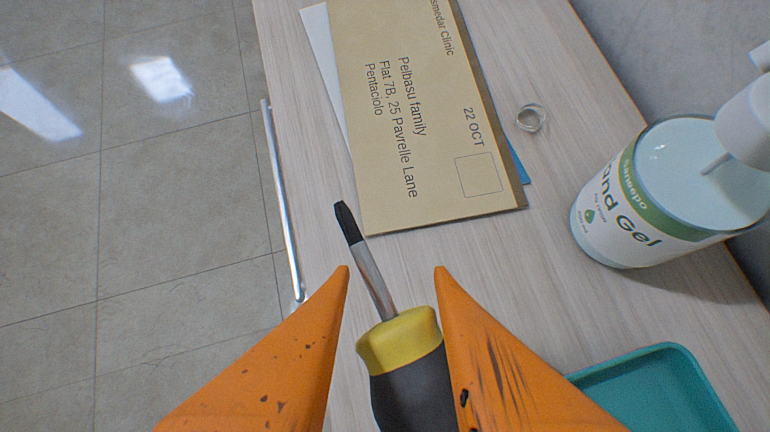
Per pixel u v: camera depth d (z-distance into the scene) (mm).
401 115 277
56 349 1196
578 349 216
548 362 215
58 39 1712
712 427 187
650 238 179
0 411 1138
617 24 285
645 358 206
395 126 274
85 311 1235
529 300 228
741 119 130
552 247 239
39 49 1696
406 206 250
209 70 1585
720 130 139
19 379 1169
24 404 1141
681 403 198
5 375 1176
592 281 230
